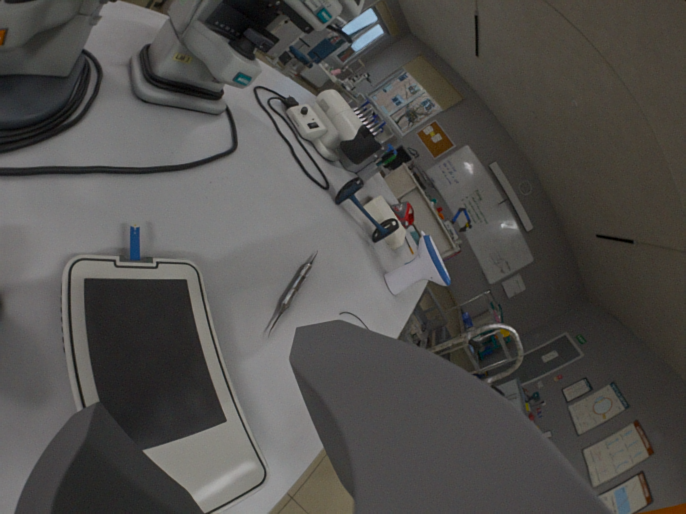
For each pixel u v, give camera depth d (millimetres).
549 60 1421
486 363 4545
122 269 121
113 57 166
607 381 1752
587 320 3161
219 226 245
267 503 126
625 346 1874
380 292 486
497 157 4307
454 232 3467
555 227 3943
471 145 4518
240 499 100
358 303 398
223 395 140
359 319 374
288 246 326
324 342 59
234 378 178
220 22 164
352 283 415
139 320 119
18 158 60
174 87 229
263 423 174
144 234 167
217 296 205
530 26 1239
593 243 2725
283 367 224
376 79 5135
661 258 1043
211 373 142
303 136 560
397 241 669
